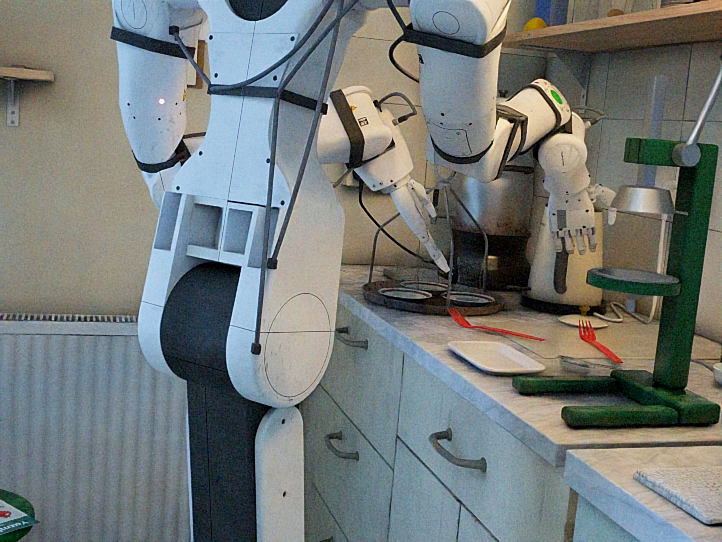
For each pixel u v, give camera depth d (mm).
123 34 1275
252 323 1059
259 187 1096
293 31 1078
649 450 1063
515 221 2098
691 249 1195
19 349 2020
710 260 1745
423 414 1539
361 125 1449
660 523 872
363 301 1842
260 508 1165
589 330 1717
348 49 2240
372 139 1448
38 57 2050
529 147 1493
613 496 950
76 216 2127
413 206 1558
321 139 1436
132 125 1323
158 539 2174
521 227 2114
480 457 1320
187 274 1155
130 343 2085
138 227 2169
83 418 2080
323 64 1123
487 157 1216
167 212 1171
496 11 1022
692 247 1195
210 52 1148
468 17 1005
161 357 1152
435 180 2356
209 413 1172
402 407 1638
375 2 1063
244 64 1117
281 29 1088
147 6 1240
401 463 1632
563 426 1128
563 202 1601
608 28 1723
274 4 1105
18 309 2124
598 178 2132
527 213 2124
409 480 1591
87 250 2145
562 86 2307
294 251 1083
